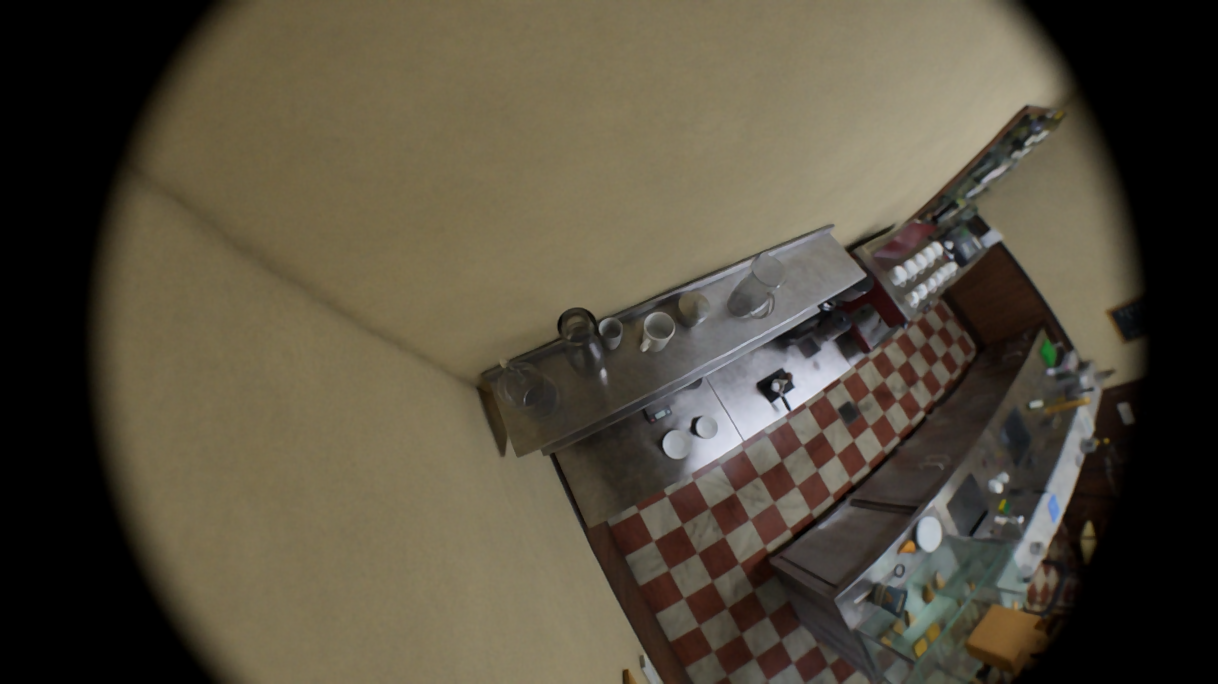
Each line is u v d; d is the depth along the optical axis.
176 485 0.099
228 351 0.172
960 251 1.932
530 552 0.600
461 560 0.366
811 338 1.659
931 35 0.324
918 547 1.211
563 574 0.709
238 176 0.164
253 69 0.117
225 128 0.132
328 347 0.306
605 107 0.298
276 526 0.157
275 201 0.201
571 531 1.016
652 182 0.440
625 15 0.216
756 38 0.277
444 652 0.237
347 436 0.281
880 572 1.176
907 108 0.514
